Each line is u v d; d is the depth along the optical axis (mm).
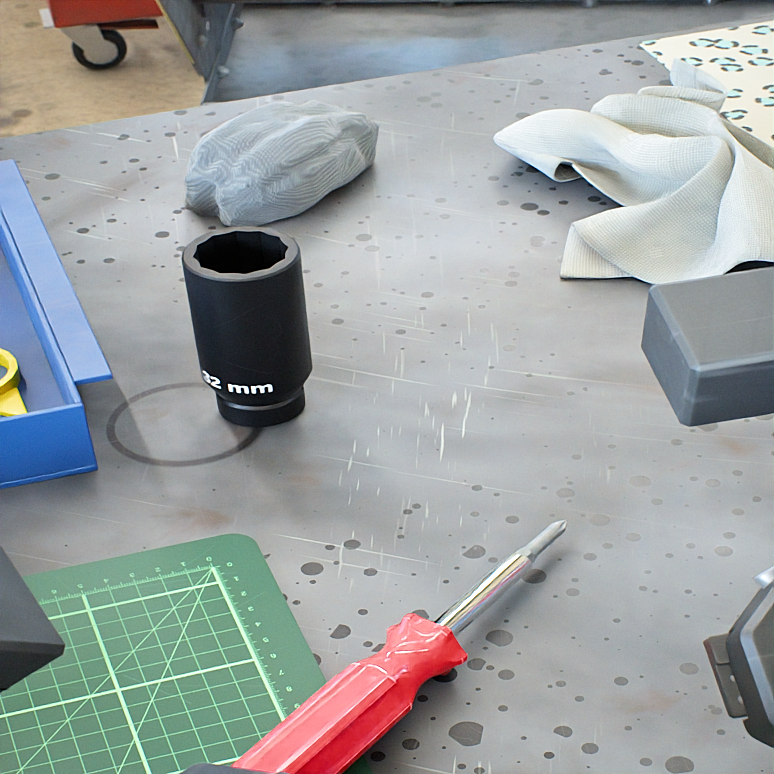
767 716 402
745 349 383
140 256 936
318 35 2177
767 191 883
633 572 728
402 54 2127
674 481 774
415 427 811
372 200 974
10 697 681
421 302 892
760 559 732
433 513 762
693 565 730
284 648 697
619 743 655
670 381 399
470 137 1027
